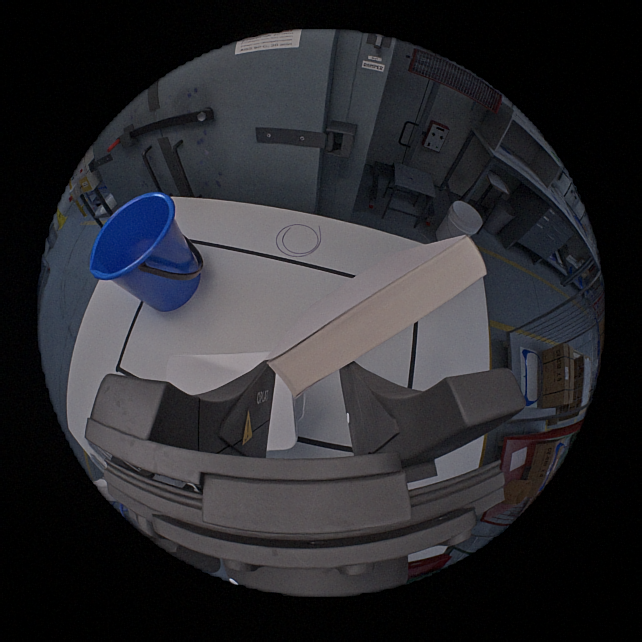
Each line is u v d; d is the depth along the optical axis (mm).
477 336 667
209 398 63
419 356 626
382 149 1977
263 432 106
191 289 614
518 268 1867
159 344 569
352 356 116
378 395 75
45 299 1219
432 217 1949
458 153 1725
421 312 108
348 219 1062
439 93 1189
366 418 87
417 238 1812
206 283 654
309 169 748
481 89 607
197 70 332
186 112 516
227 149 693
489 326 1559
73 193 692
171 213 421
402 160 2035
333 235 762
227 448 60
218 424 55
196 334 593
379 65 379
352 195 921
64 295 1302
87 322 556
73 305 1288
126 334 565
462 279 103
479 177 1350
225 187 882
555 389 1062
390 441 64
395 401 61
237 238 726
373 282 142
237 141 659
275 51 317
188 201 786
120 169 736
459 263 102
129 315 589
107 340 548
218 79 403
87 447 381
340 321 113
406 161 1829
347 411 125
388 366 608
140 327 580
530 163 1255
